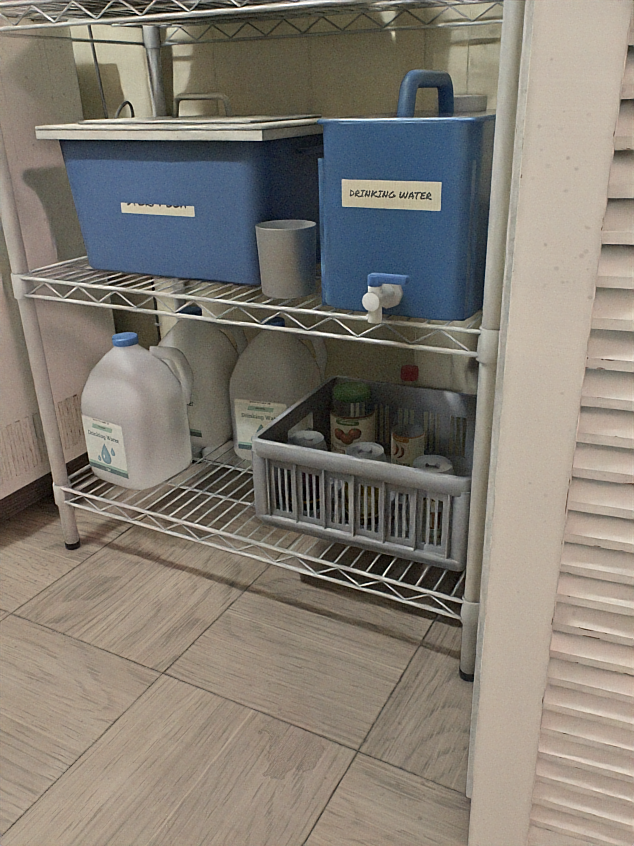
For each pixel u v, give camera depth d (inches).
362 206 33.52
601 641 21.95
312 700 39.28
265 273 38.24
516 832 25.43
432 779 34.64
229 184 38.90
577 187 16.95
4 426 51.72
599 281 17.68
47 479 60.01
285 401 50.46
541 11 15.89
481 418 34.07
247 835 32.29
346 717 38.16
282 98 50.12
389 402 51.32
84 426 49.95
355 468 40.68
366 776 34.88
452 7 42.51
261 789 34.37
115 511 57.77
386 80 46.46
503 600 21.99
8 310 50.39
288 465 43.02
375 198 33.09
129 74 55.03
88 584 49.17
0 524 56.45
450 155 30.91
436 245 32.60
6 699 39.98
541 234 17.62
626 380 18.75
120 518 49.10
